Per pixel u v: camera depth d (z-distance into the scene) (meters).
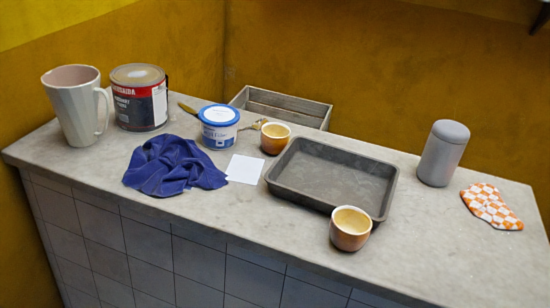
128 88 1.049
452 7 1.727
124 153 1.051
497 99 1.855
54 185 1.049
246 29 2.110
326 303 0.909
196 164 1.007
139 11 1.417
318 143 1.098
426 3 1.755
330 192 0.993
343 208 0.856
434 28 1.796
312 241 0.855
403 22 1.828
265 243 0.838
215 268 0.987
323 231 0.883
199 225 0.878
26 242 1.185
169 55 1.687
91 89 0.967
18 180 1.098
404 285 0.783
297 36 2.033
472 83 1.858
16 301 1.206
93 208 1.038
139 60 1.496
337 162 1.095
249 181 1.002
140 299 1.197
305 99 2.132
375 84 2.021
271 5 1.999
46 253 1.264
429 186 1.061
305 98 2.196
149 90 1.071
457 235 0.915
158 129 1.155
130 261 1.107
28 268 1.220
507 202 1.035
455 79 1.876
